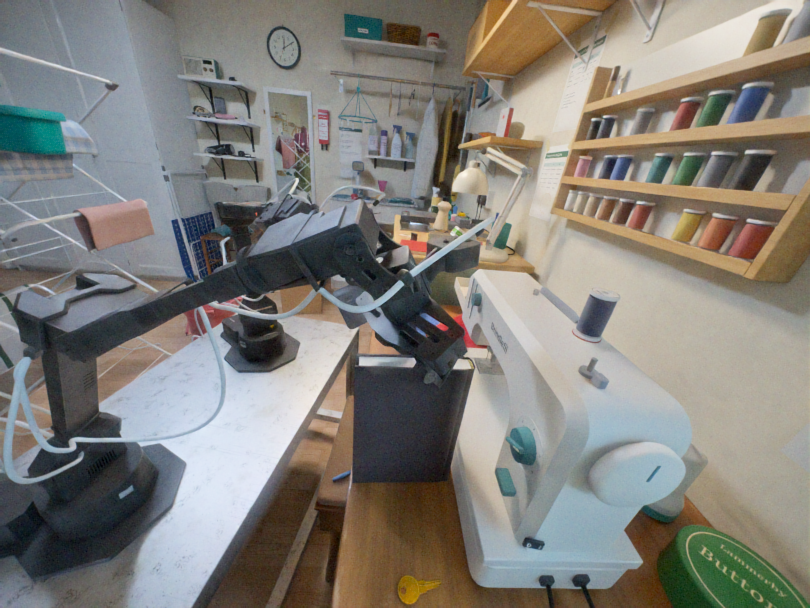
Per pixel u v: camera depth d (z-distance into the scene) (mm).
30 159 987
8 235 805
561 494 269
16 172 950
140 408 681
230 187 2696
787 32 399
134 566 430
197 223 2658
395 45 2165
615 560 315
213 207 2733
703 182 462
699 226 495
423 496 430
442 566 357
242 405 717
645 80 626
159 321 284
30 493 456
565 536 303
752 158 397
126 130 2106
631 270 634
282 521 1028
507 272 542
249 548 950
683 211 524
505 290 457
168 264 2566
